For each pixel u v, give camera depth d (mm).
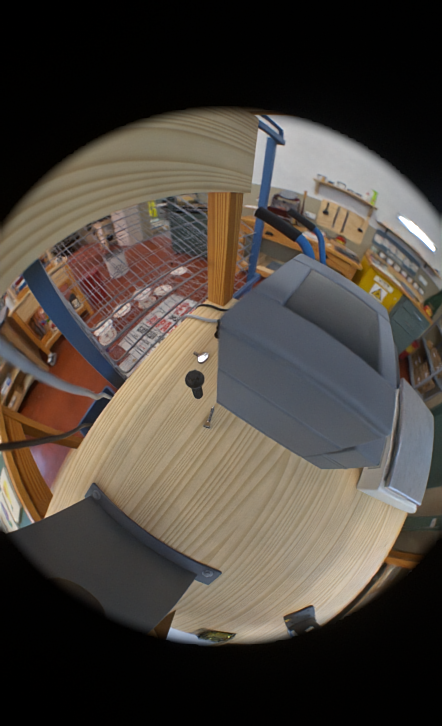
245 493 213
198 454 238
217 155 69
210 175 94
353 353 105
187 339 331
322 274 164
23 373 1000
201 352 319
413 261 700
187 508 197
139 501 194
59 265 841
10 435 232
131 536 151
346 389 91
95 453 219
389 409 85
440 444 642
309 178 756
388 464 162
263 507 202
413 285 877
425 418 174
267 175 273
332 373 96
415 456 141
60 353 1341
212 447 244
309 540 165
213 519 191
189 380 222
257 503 205
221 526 186
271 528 184
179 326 347
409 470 131
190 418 263
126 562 89
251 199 1379
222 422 263
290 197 1009
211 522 189
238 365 144
